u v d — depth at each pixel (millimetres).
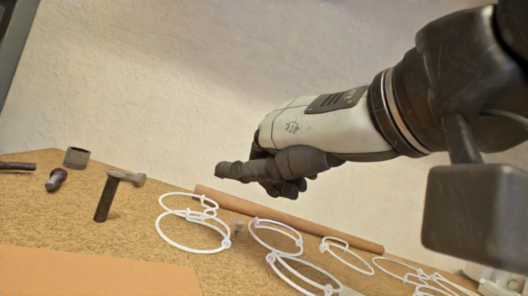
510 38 109
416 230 470
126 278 159
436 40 137
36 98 381
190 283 176
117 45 391
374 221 458
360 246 415
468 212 72
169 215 289
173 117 407
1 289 122
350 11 434
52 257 154
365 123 169
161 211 292
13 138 380
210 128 415
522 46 105
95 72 389
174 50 402
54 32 380
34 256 150
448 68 129
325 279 268
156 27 397
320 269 280
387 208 460
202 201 359
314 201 443
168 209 298
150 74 399
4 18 367
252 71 418
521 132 137
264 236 328
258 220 343
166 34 399
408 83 144
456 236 73
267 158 220
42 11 376
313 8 426
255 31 416
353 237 415
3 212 190
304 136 193
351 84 440
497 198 67
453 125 116
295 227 394
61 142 388
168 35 400
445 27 135
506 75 111
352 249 406
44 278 137
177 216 294
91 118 392
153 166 407
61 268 148
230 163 243
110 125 396
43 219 199
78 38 384
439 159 468
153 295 153
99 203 221
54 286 135
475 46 121
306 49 428
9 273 133
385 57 445
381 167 455
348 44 436
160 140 406
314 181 441
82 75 387
